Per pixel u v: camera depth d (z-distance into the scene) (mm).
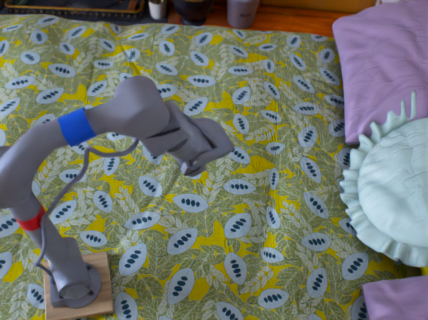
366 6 2888
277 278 1146
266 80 1525
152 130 723
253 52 1622
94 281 1087
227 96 1468
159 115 704
